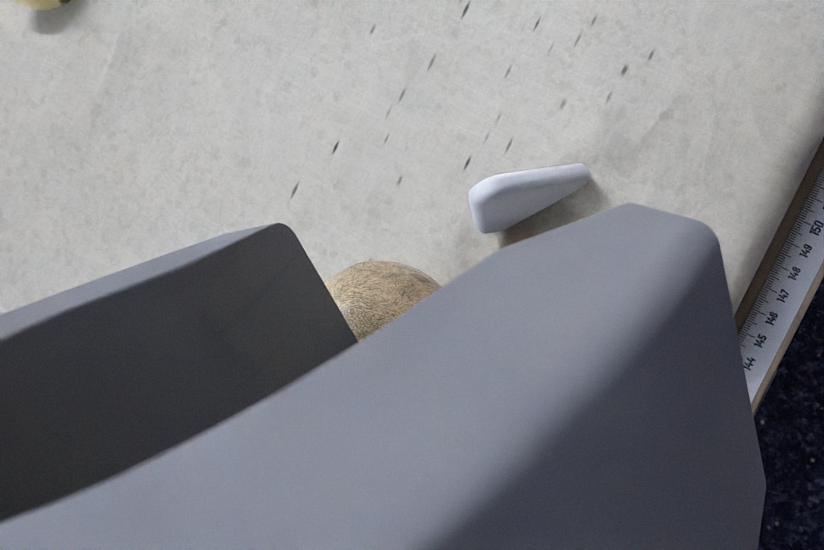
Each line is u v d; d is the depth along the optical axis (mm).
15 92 252
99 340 85
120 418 87
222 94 228
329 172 216
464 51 207
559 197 188
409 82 211
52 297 92
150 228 231
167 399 93
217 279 101
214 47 231
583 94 197
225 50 229
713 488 78
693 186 187
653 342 61
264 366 107
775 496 965
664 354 63
